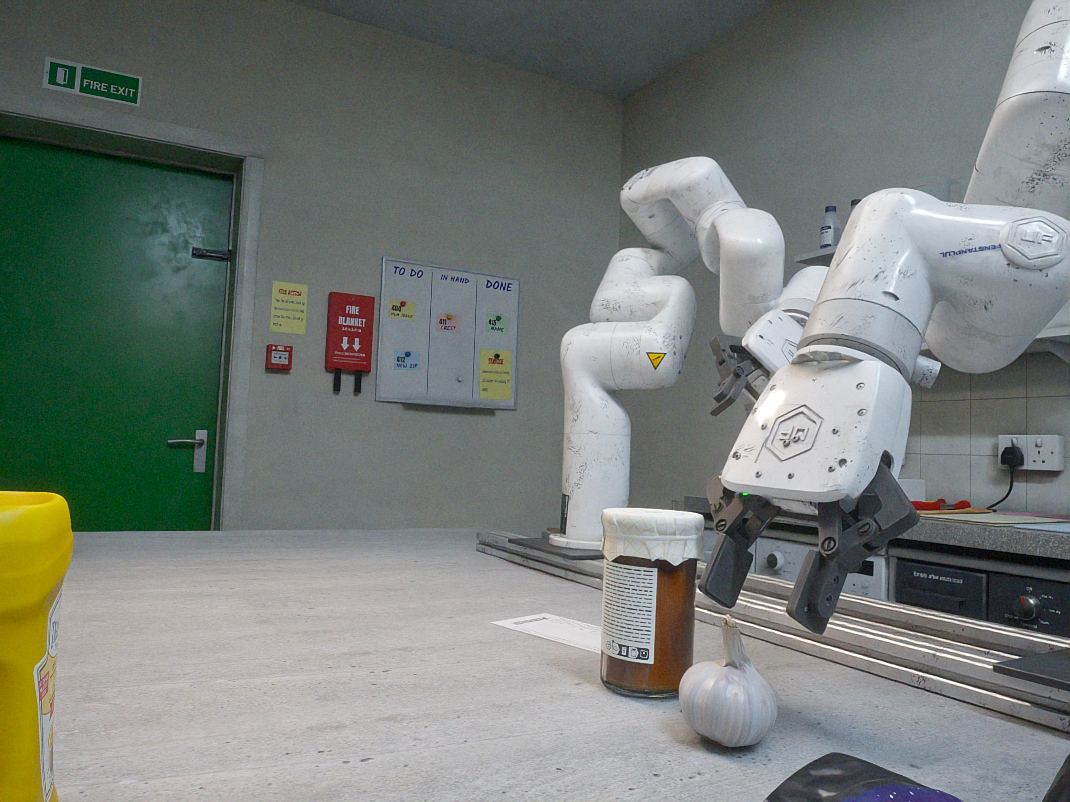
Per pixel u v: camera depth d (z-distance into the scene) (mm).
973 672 530
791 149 2709
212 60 2796
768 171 2802
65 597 762
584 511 1051
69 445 2714
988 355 543
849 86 2498
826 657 641
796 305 832
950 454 2110
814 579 440
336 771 389
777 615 691
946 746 450
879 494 443
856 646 622
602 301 1144
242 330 2802
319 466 2933
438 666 585
